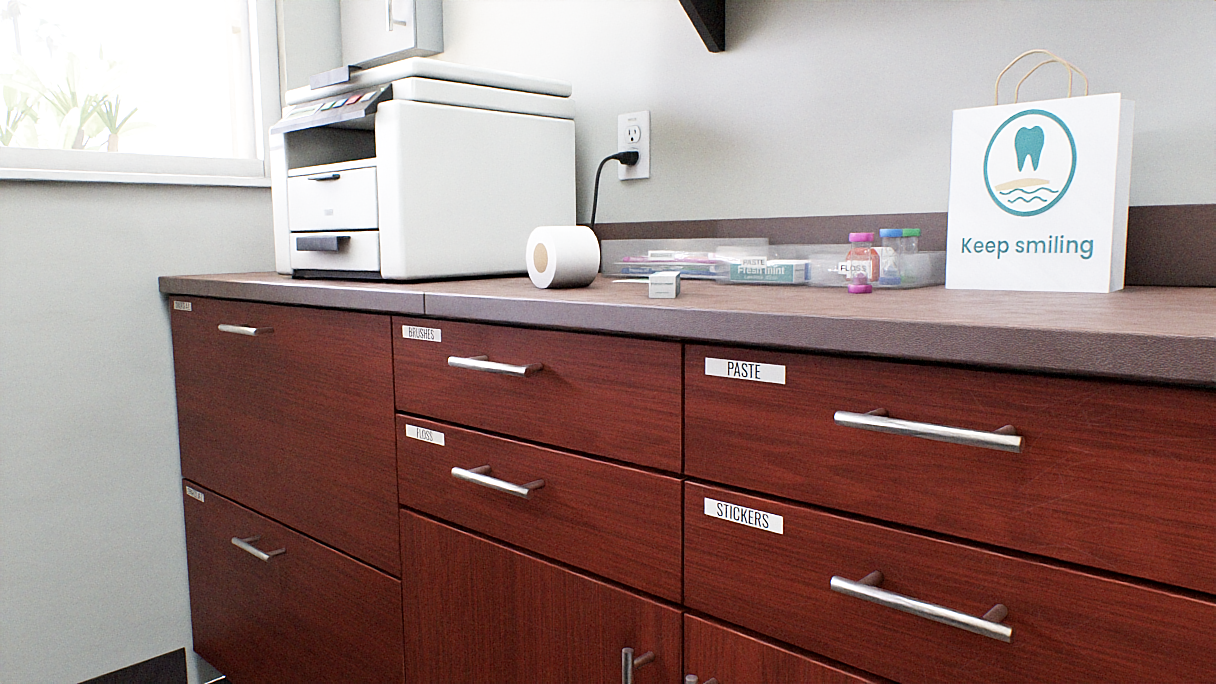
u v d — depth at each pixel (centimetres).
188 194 180.5
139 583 179.1
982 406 65.0
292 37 194.3
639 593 92.6
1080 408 60.4
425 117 129.1
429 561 119.0
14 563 162.6
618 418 91.5
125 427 175.0
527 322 97.9
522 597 105.5
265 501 153.8
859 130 121.1
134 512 177.4
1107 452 59.4
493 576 109.2
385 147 128.4
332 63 201.7
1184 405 56.1
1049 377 61.6
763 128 131.8
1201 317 63.6
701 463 84.2
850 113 121.8
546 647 103.1
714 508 83.6
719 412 82.2
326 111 137.9
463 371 109.7
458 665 116.4
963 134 96.8
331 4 200.5
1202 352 53.8
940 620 64.4
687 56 140.5
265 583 157.0
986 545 67.0
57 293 164.6
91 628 173.1
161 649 183.2
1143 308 71.3
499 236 141.0
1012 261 94.5
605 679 96.5
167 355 179.8
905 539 70.3
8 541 161.7
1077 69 95.3
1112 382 59.0
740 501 81.4
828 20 122.9
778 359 77.1
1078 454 60.7
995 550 65.9
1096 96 87.9
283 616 152.9
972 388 65.4
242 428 157.8
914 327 66.5
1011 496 64.1
